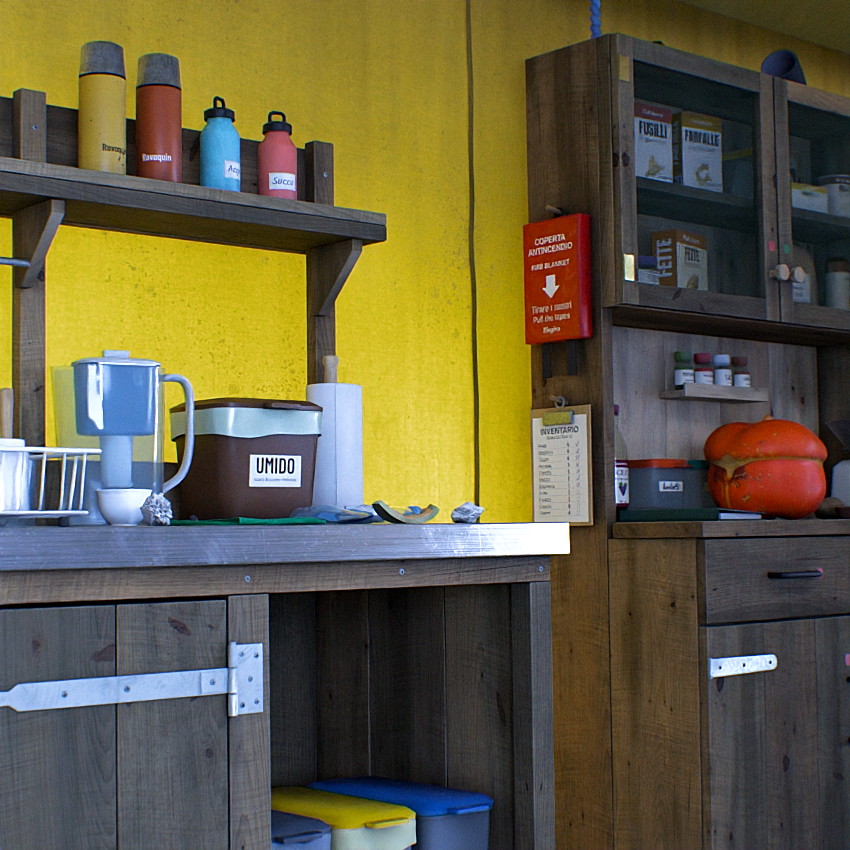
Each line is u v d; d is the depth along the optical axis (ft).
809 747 10.438
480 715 8.502
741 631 10.047
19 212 8.299
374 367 10.379
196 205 8.548
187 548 6.763
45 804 6.385
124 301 9.207
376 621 9.160
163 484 8.372
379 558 7.431
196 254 9.542
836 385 12.959
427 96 10.810
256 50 9.916
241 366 9.709
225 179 8.811
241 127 9.813
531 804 8.134
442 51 10.926
